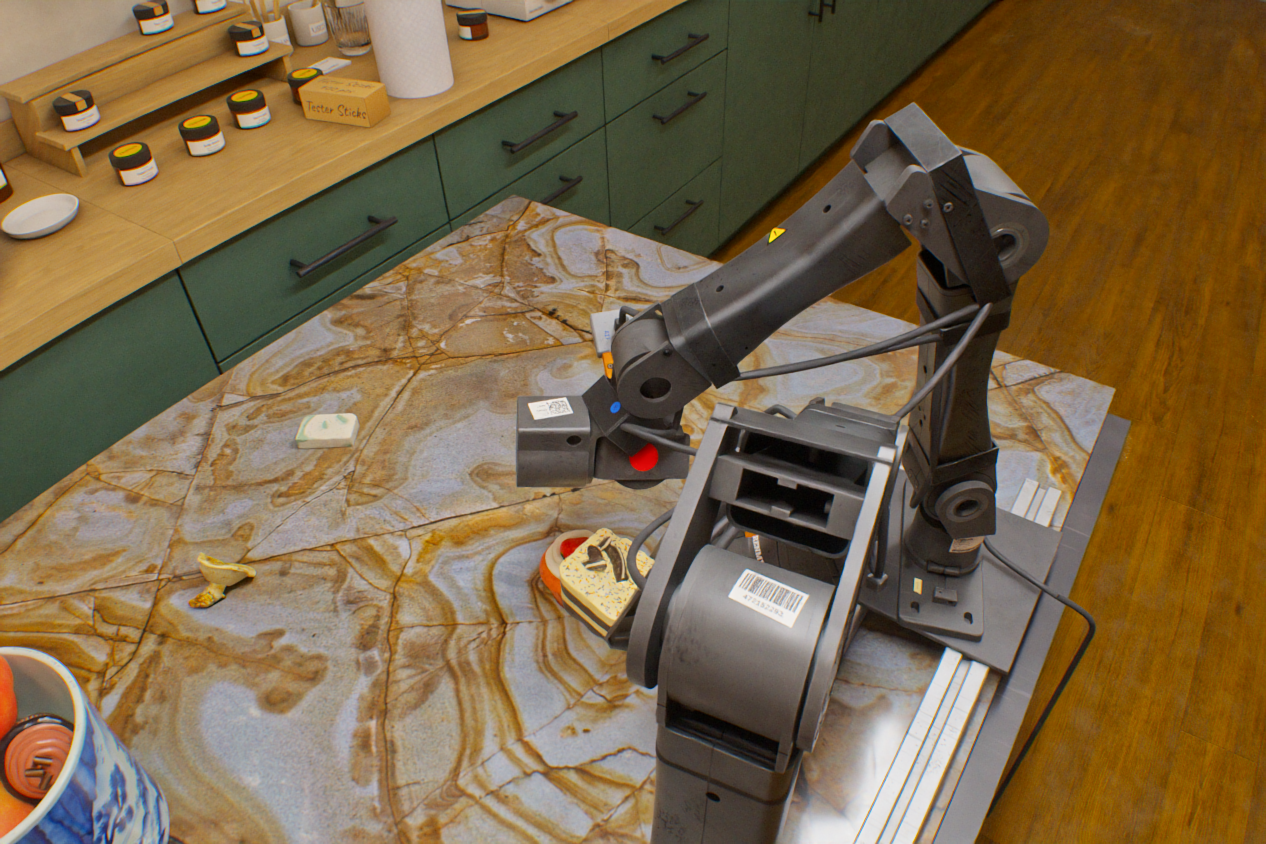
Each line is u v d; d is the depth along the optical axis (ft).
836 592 1.191
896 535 2.881
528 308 4.184
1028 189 10.108
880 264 1.915
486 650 2.753
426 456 3.421
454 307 4.197
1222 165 10.602
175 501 3.262
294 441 3.500
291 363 3.883
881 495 1.124
